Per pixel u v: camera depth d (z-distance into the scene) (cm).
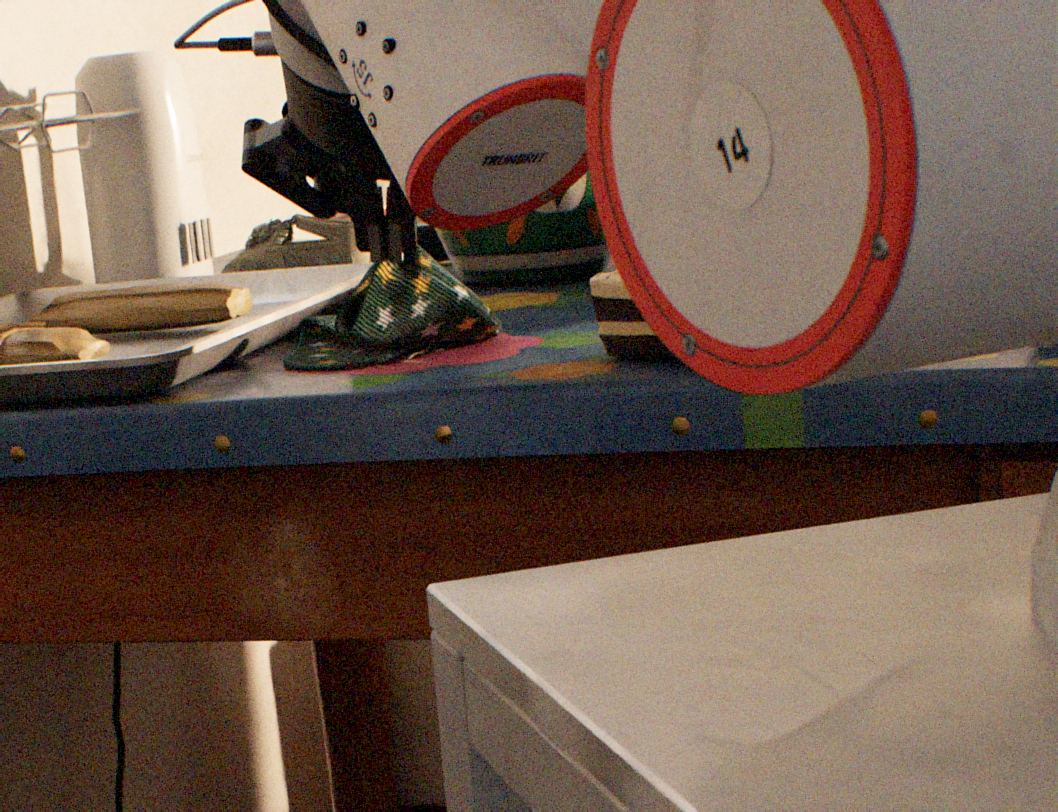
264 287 139.1
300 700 216.3
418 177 71.7
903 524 75.1
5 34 156.6
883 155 43.1
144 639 111.4
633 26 49.5
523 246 133.9
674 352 51.3
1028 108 44.0
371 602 106.5
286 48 84.6
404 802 244.1
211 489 107.5
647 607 67.8
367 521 105.3
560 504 101.8
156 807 183.3
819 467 97.1
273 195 209.1
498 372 100.2
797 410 91.8
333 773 195.9
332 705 193.2
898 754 52.0
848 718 55.1
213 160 194.7
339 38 73.7
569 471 101.1
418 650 237.8
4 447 105.1
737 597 67.8
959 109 43.0
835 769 51.5
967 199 43.8
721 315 49.3
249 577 108.3
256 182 204.8
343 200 96.7
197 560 109.0
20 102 159.1
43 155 162.8
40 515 111.1
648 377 94.5
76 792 168.9
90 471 103.9
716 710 56.9
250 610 108.8
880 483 96.4
